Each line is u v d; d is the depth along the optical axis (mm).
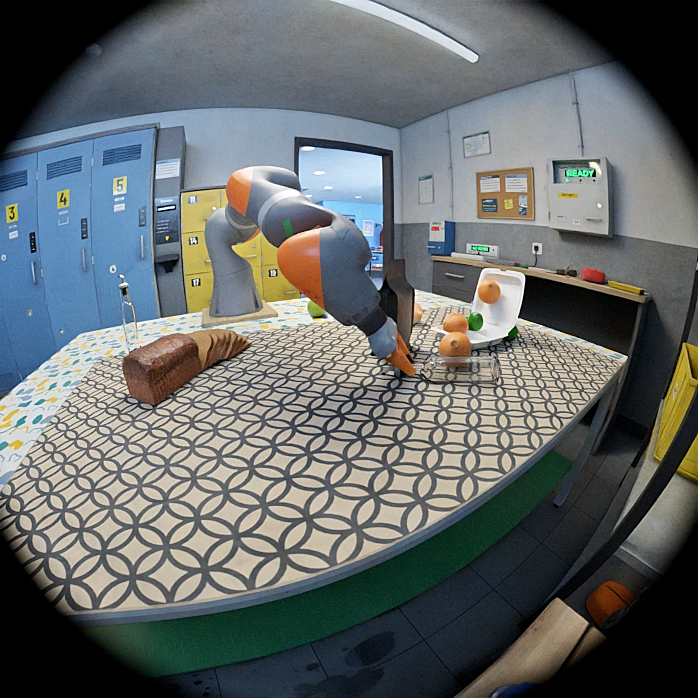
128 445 365
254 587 193
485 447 387
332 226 502
